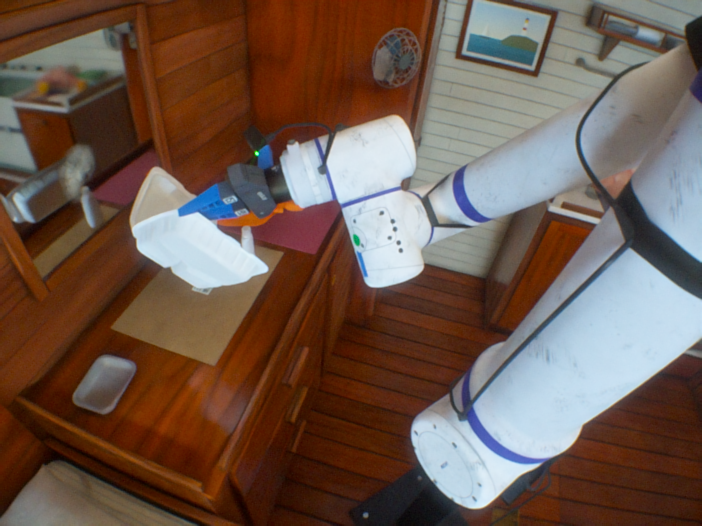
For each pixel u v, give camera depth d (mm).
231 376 860
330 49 1250
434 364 1978
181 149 1124
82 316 889
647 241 243
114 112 816
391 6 1116
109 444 682
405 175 606
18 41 535
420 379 1899
